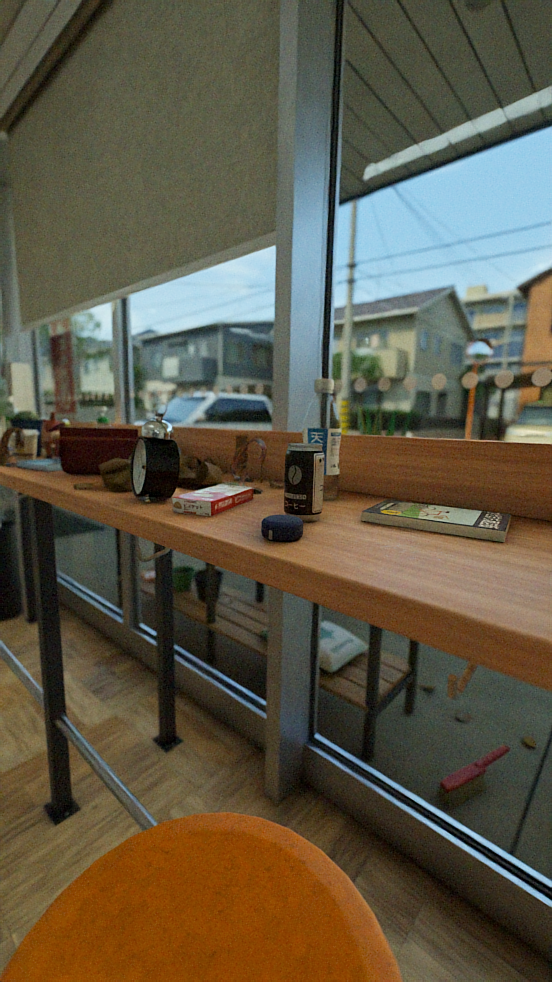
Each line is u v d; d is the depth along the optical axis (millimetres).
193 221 1212
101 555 3159
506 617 301
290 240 912
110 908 352
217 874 380
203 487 834
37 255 1957
